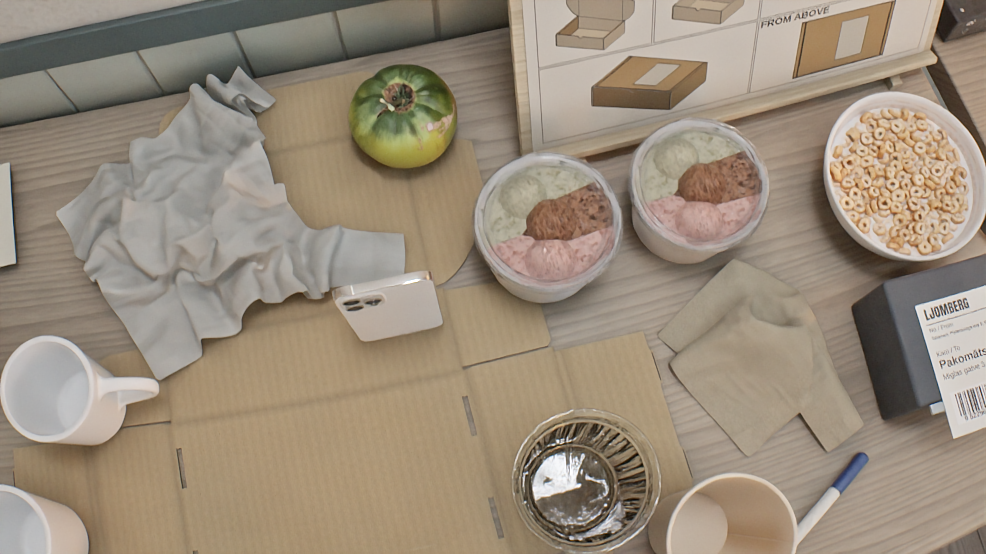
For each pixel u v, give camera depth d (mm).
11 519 525
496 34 845
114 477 582
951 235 680
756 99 785
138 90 782
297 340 663
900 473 607
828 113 805
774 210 747
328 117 783
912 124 746
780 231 735
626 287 704
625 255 720
